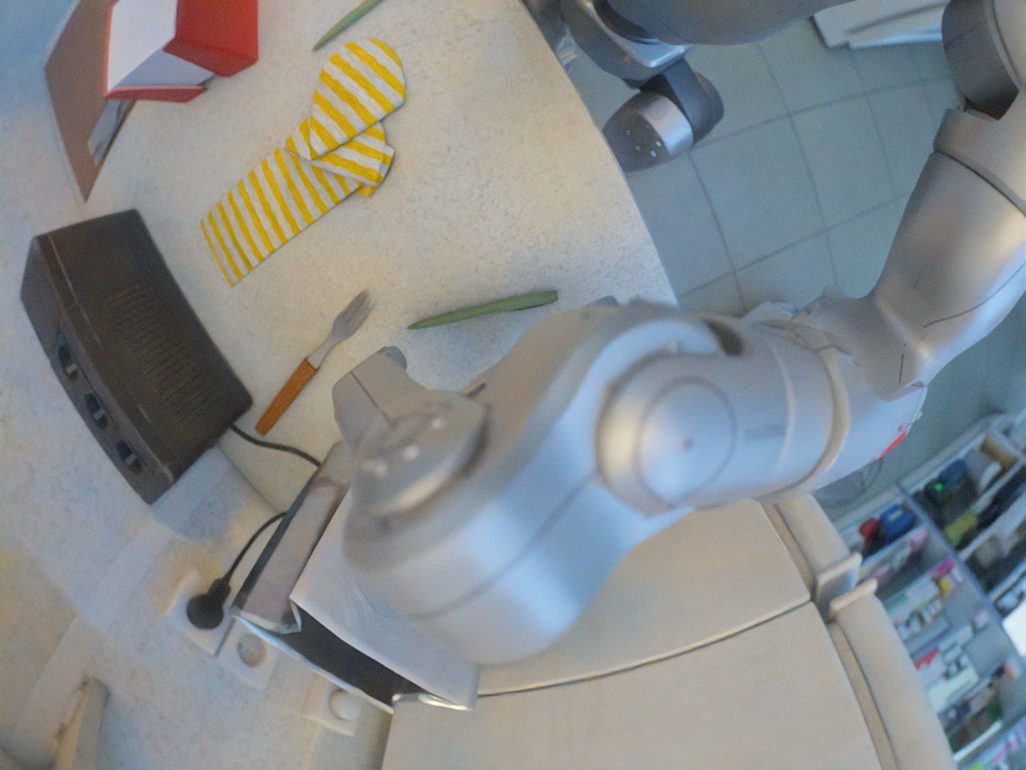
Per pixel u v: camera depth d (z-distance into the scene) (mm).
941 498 1278
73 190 229
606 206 277
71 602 157
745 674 268
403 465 73
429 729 362
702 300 1144
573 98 238
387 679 288
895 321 116
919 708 137
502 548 66
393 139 254
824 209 960
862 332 124
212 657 262
